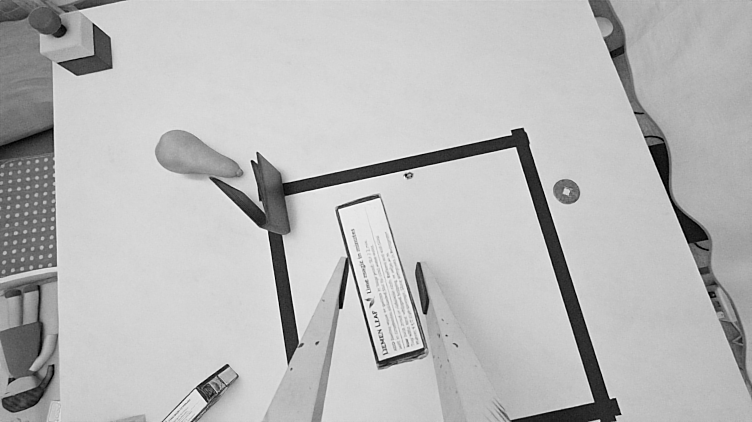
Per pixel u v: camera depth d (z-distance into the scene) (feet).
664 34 1.286
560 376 1.240
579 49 1.501
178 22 1.604
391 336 0.432
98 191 1.448
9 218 2.709
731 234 1.231
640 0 1.391
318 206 1.400
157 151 1.256
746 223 1.167
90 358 1.312
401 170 1.417
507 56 1.507
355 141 1.452
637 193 1.364
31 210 2.720
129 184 1.450
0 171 2.793
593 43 1.504
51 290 2.275
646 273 1.301
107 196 1.442
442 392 0.320
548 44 1.511
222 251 1.377
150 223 1.412
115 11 1.630
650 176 1.376
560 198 1.363
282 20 1.586
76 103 1.537
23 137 2.713
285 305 1.325
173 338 1.316
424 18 1.561
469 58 1.511
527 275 1.315
